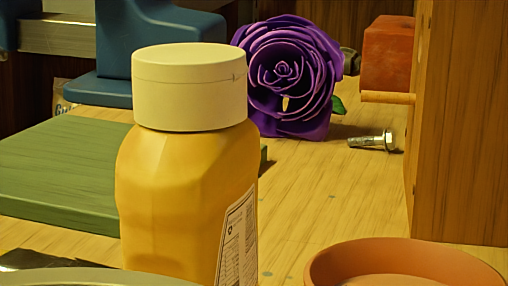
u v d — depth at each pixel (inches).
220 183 11.60
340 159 25.70
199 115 11.58
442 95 19.11
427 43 19.23
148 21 30.81
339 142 27.29
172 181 11.31
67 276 7.09
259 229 20.56
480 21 18.52
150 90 11.63
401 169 25.01
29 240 19.58
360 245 18.05
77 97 30.43
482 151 19.37
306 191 23.07
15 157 23.30
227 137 11.81
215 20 32.18
